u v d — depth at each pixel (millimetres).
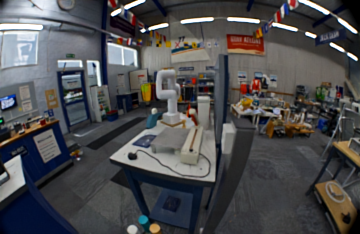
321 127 2023
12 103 1106
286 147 1762
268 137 2291
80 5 2257
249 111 3029
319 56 2966
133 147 667
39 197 312
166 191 1079
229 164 376
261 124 3104
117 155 583
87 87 3697
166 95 950
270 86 5006
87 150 2151
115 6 2142
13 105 1141
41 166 987
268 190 1020
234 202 1010
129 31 5360
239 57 5167
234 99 5960
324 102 3111
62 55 2422
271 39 4124
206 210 983
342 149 327
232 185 399
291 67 4168
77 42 2815
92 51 3570
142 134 844
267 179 1191
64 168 1412
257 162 1576
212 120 1067
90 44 3383
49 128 1193
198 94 6565
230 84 5811
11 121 1122
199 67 6051
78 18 2454
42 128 1062
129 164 515
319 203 466
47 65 2011
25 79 1422
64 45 2373
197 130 719
